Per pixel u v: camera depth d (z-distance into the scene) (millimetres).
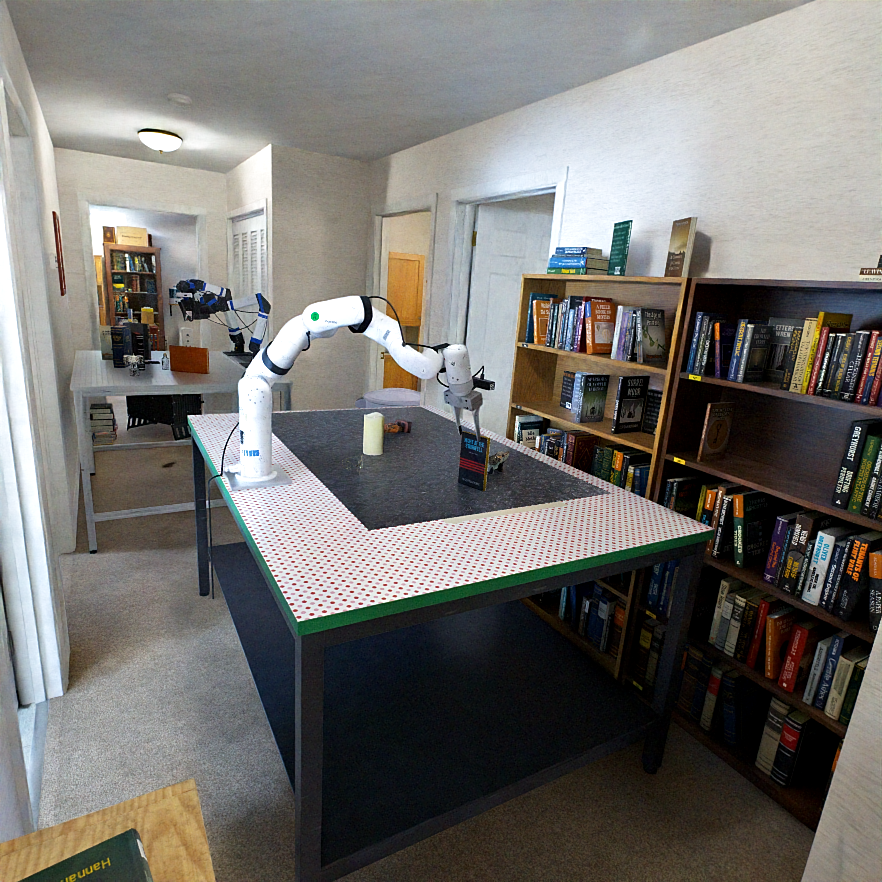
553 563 1398
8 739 1097
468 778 1557
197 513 2649
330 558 1342
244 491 1717
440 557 1387
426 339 3996
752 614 1829
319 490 1769
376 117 3348
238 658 2339
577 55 2293
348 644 2095
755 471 1892
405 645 2113
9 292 1698
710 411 1913
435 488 1859
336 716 1744
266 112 3410
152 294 8685
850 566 1571
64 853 592
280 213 4358
